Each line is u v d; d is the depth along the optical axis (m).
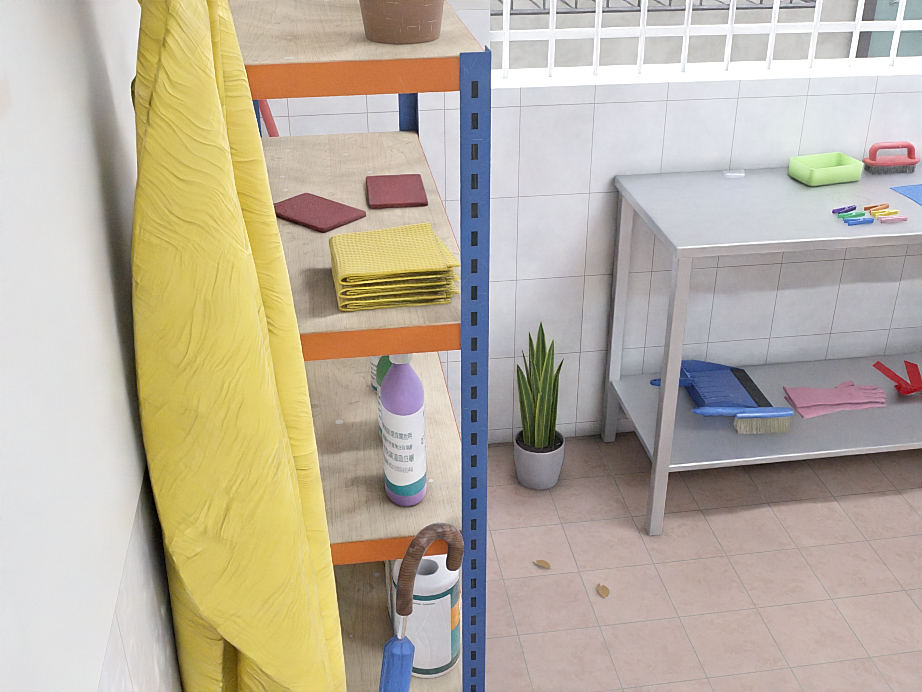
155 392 0.729
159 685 0.780
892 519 2.807
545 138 2.709
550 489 2.937
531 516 2.827
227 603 0.787
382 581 1.930
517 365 2.772
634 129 2.734
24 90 0.532
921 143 2.880
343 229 1.639
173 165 0.666
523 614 2.486
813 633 2.423
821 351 3.170
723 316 3.055
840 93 2.772
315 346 1.333
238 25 1.348
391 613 1.791
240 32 1.307
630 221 2.808
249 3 1.496
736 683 2.287
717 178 2.759
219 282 0.695
